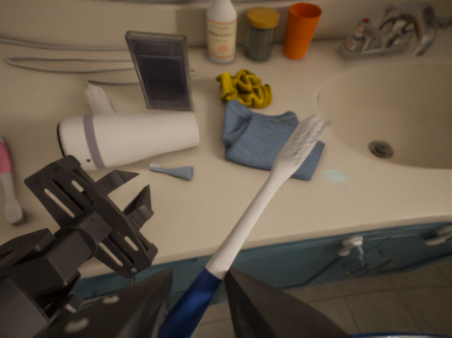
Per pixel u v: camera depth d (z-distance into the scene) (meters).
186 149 0.471
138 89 0.560
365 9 0.678
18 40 0.611
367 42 0.678
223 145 0.482
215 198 0.415
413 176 0.463
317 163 0.446
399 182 0.454
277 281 0.870
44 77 0.560
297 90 0.588
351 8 0.667
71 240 0.233
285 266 0.707
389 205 0.426
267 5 0.621
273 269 0.712
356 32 0.637
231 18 0.552
